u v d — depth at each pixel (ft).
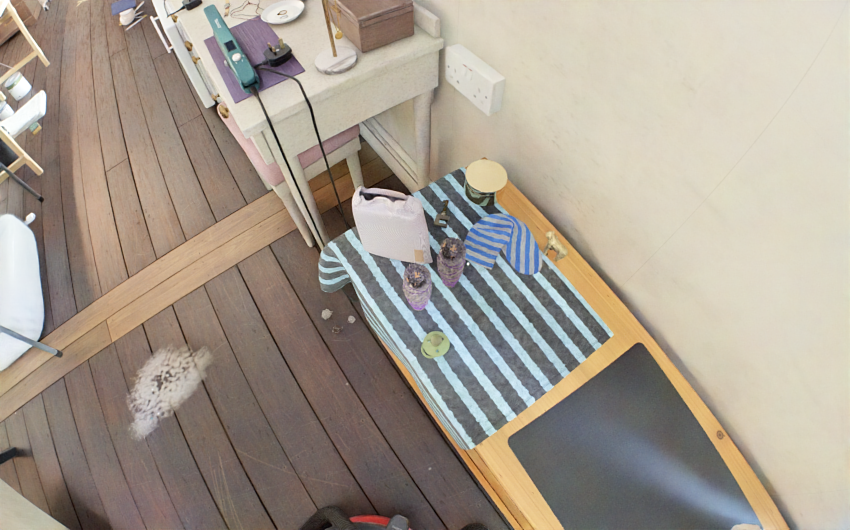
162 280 4.564
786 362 1.488
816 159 1.006
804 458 1.511
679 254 1.884
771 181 1.228
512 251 2.457
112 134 5.853
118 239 4.869
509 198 2.653
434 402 2.177
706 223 1.633
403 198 1.960
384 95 2.701
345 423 3.793
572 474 1.887
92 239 4.899
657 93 1.513
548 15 1.774
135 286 4.540
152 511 3.371
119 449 3.655
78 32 8.019
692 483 1.793
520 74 2.226
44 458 3.549
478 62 2.430
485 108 2.548
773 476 1.790
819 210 1.077
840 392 1.206
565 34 1.762
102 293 4.513
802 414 1.469
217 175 5.245
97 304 4.447
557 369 2.134
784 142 1.101
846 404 1.180
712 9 1.073
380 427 3.767
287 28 2.681
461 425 2.032
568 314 2.271
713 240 1.640
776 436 1.689
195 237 4.815
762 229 1.364
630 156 1.857
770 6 0.870
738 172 1.353
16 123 6.339
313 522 3.086
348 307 4.332
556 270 2.397
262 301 4.395
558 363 2.149
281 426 3.790
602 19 1.527
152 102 6.126
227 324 4.286
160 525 3.310
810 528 1.515
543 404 2.066
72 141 5.903
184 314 4.354
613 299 2.309
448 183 2.705
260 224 4.847
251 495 3.485
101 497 3.402
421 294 2.019
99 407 3.862
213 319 4.319
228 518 3.377
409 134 4.172
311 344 4.160
